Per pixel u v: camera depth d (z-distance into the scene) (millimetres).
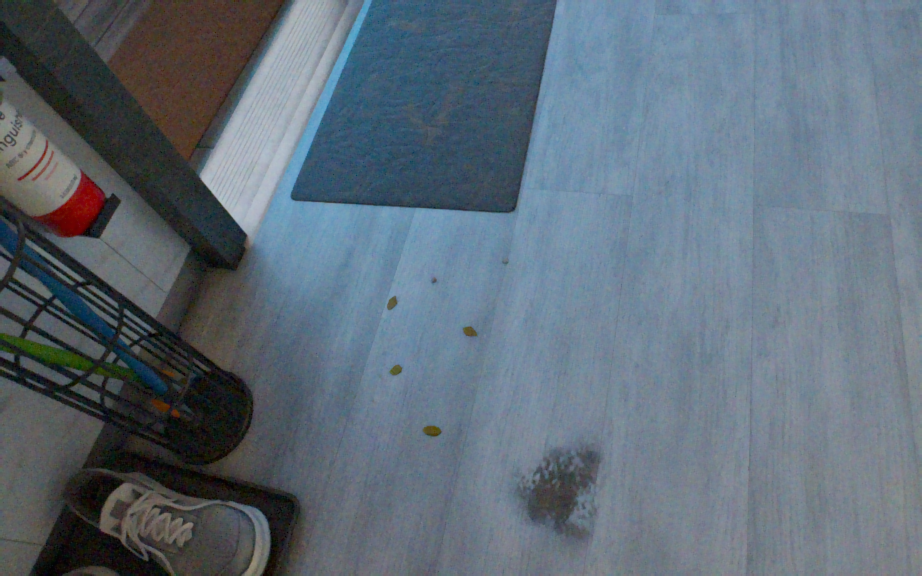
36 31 642
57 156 658
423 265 959
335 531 782
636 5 1151
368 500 793
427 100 1138
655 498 718
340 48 1283
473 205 990
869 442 697
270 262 1031
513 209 974
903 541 643
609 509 724
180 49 1415
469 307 903
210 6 1481
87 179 704
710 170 929
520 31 1179
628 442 757
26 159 620
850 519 663
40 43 648
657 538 697
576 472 753
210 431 874
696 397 766
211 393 922
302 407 881
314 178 1101
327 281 985
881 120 907
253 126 1214
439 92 1142
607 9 1163
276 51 1325
